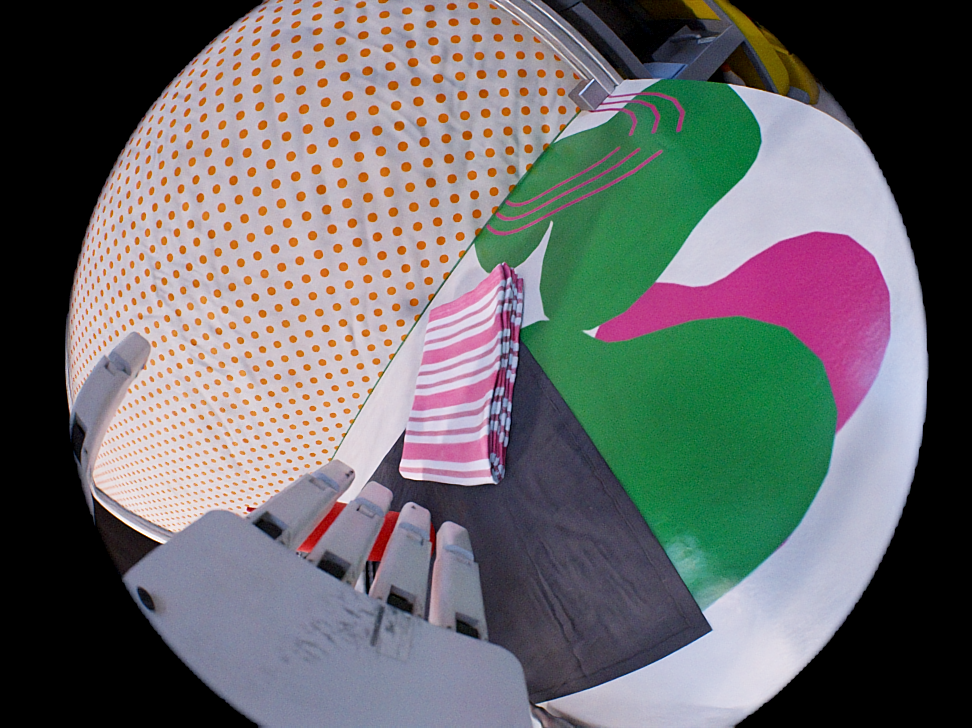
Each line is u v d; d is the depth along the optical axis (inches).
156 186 10.39
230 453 22.84
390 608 2.39
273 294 17.68
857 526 3.36
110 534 24.55
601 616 7.09
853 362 4.63
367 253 18.49
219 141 11.23
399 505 16.13
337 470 5.26
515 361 13.10
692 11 17.85
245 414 21.46
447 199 18.18
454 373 15.55
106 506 17.34
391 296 20.61
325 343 20.82
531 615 8.55
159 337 15.47
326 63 11.18
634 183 11.73
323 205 15.96
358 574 3.07
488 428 11.62
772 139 7.17
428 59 12.88
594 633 6.97
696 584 5.84
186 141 10.00
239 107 10.60
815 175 5.84
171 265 13.66
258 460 24.29
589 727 5.32
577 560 8.35
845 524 3.68
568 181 15.16
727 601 5.10
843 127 4.17
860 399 4.30
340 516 3.94
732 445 6.55
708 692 3.97
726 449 6.63
